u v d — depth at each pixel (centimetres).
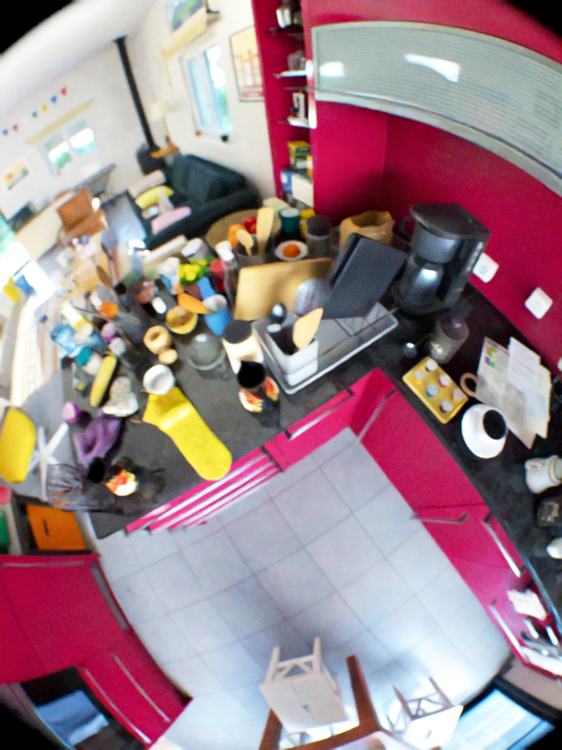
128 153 327.2
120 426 71.6
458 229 53.0
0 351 207.7
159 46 107.2
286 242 100.5
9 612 33.0
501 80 21.7
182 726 58.8
